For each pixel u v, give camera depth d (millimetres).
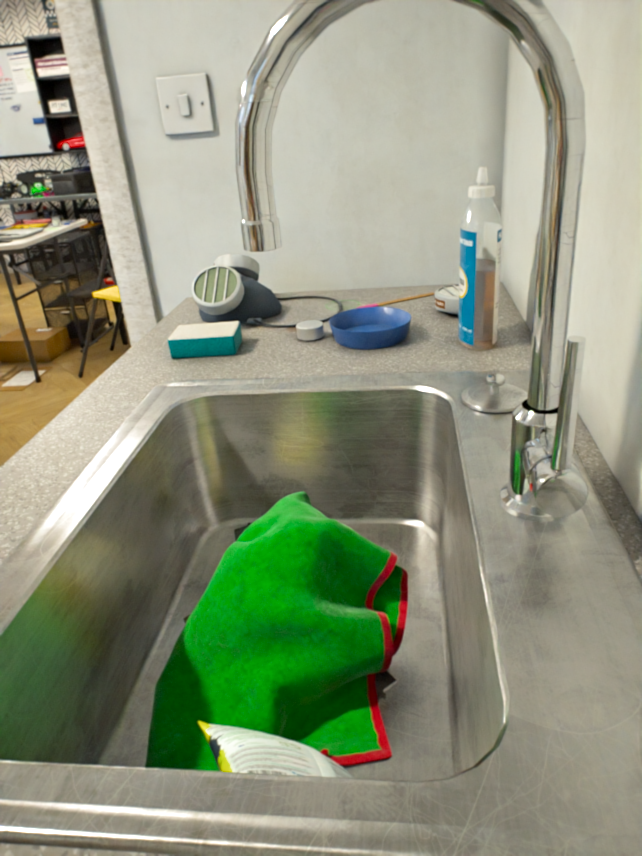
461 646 508
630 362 476
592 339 570
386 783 295
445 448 691
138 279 1181
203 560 731
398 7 958
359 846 269
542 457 421
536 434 441
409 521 766
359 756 493
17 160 5727
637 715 316
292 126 1047
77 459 615
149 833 281
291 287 1170
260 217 403
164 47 1014
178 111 1048
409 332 877
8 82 5427
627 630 366
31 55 5100
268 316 990
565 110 358
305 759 377
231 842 275
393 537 743
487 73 984
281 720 505
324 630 508
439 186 1065
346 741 506
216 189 1105
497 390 648
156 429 668
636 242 458
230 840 275
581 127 363
